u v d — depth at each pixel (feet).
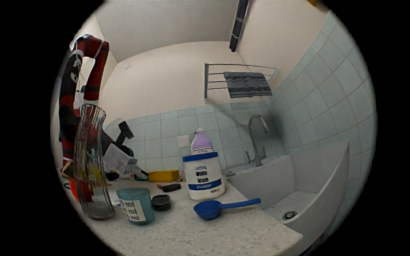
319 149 1.109
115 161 0.565
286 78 1.881
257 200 0.348
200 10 2.424
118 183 0.918
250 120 2.168
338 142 0.741
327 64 0.699
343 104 0.598
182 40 3.866
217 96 2.796
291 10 0.643
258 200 0.345
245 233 0.190
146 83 2.812
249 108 2.743
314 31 0.559
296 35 1.040
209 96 2.772
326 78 0.841
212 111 2.595
